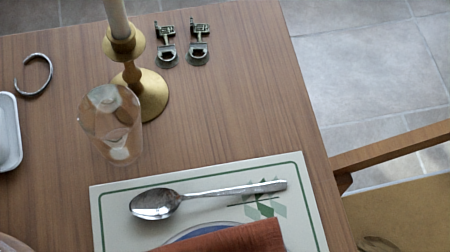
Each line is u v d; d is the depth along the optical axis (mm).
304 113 736
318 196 684
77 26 791
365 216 982
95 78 753
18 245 631
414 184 1011
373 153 805
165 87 744
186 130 721
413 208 990
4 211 667
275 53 778
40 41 778
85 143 709
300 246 650
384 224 976
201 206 670
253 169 693
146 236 652
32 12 1737
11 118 714
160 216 653
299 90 752
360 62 1679
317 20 1747
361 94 1629
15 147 696
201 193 661
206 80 756
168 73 759
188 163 700
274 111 736
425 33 1733
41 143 708
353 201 994
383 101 1619
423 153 1547
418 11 1771
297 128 726
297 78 760
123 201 670
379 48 1704
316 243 652
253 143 714
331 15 1757
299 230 659
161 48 770
